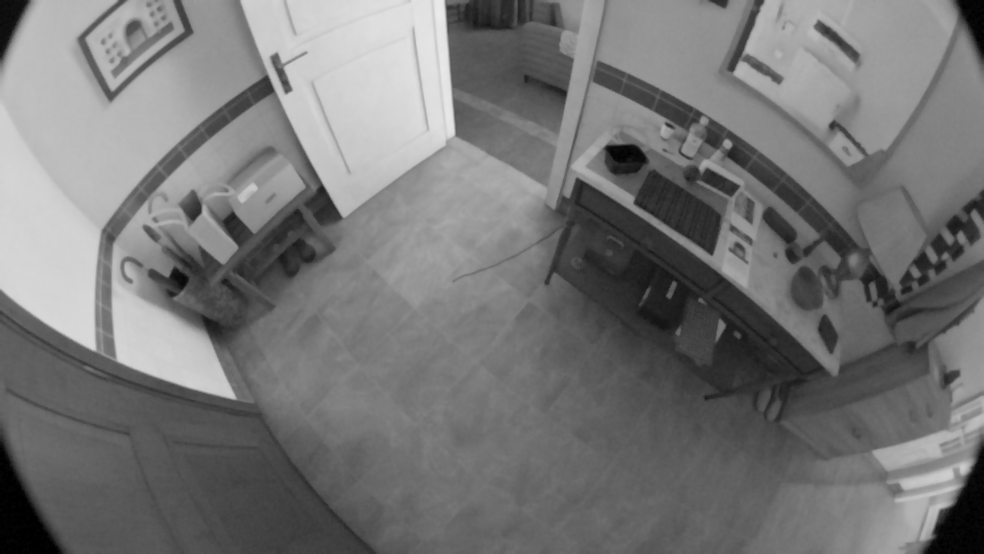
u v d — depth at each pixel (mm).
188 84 697
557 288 1516
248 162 1186
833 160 522
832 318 570
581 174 833
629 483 1005
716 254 696
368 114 1414
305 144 1223
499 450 1115
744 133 749
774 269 671
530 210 1773
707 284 771
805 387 992
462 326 1409
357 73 1201
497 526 927
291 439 1063
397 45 1254
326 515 837
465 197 1818
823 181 590
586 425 1165
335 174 1482
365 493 974
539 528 918
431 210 1765
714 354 1135
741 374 1228
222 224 1109
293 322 1379
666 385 1240
